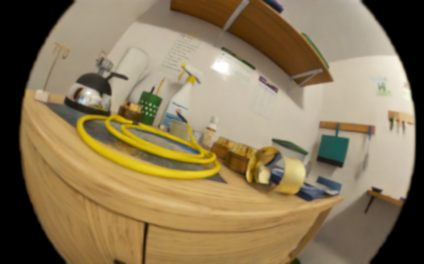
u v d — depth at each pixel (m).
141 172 0.074
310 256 0.395
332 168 0.624
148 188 0.061
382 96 0.234
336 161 0.576
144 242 0.082
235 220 0.073
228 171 0.186
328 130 0.745
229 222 0.071
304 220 0.146
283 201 0.118
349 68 0.538
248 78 0.566
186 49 0.451
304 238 0.334
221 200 0.083
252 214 0.078
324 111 0.815
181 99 0.387
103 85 0.143
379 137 0.283
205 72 0.496
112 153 0.063
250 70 0.565
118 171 0.059
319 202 0.144
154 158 0.112
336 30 0.366
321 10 0.292
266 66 0.597
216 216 0.067
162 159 0.120
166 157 0.128
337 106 0.689
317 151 0.799
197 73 0.406
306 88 0.742
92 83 0.120
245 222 0.076
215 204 0.075
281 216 0.092
